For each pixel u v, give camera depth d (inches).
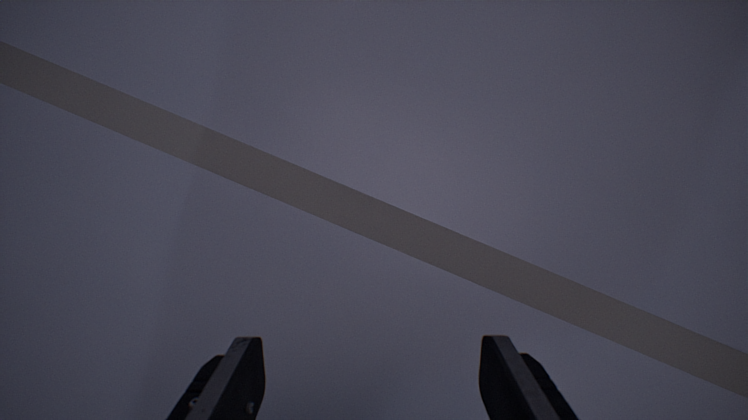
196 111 8.64
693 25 9.13
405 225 8.46
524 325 8.29
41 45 8.73
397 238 8.43
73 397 7.93
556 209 8.58
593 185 8.66
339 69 8.82
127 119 8.58
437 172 8.61
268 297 8.24
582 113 8.84
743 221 8.64
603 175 8.69
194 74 8.73
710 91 8.96
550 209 8.58
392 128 8.70
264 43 8.85
